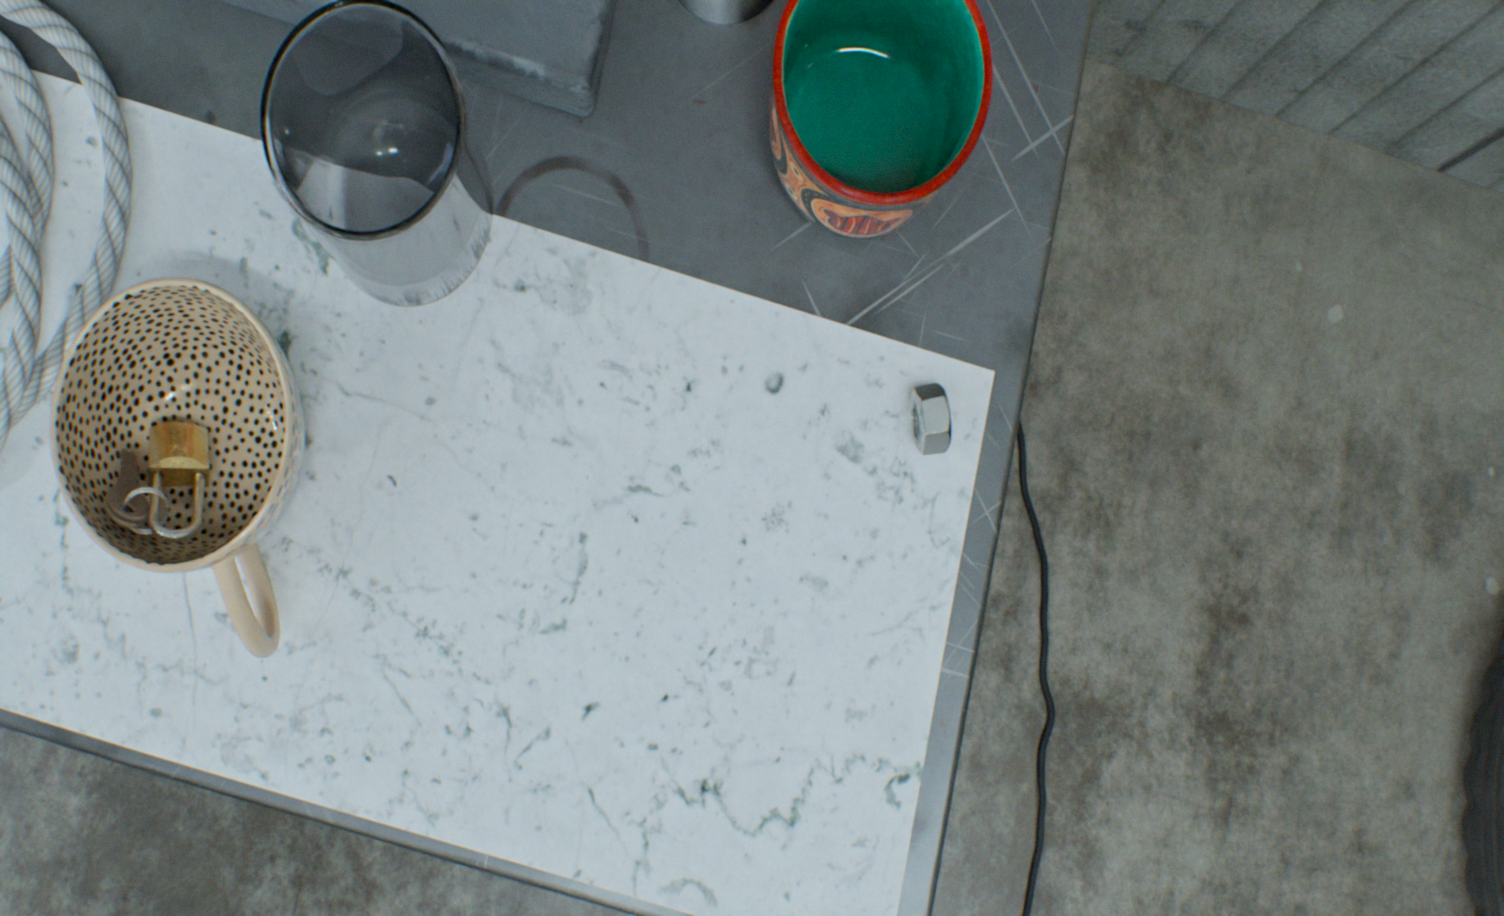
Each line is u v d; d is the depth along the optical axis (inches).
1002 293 28.95
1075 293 64.73
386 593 27.75
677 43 28.99
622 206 28.66
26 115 27.65
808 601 28.20
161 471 26.34
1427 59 57.43
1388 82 60.04
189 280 25.06
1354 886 63.26
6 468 27.54
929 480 28.53
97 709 27.27
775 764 27.90
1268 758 63.50
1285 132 65.90
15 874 60.10
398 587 27.77
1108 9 61.04
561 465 28.14
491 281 28.36
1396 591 64.45
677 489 28.23
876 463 28.50
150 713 27.32
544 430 28.18
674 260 28.63
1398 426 65.07
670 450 28.29
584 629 27.91
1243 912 62.89
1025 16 29.45
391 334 28.16
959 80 26.82
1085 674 63.35
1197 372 64.75
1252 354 64.96
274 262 28.15
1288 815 63.35
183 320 26.61
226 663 27.47
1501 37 54.32
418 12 27.14
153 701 27.34
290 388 25.12
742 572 28.17
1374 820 63.54
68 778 60.55
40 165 27.59
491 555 27.92
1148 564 63.91
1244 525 64.30
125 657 27.38
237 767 27.33
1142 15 60.71
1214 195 65.47
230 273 28.08
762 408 28.46
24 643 27.29
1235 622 63.92
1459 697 64.22
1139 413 64.45
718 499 28.26
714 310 28.57
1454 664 64.32
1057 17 29.49
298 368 28.01
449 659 27.71
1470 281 65.83
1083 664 63.38
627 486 28.18
